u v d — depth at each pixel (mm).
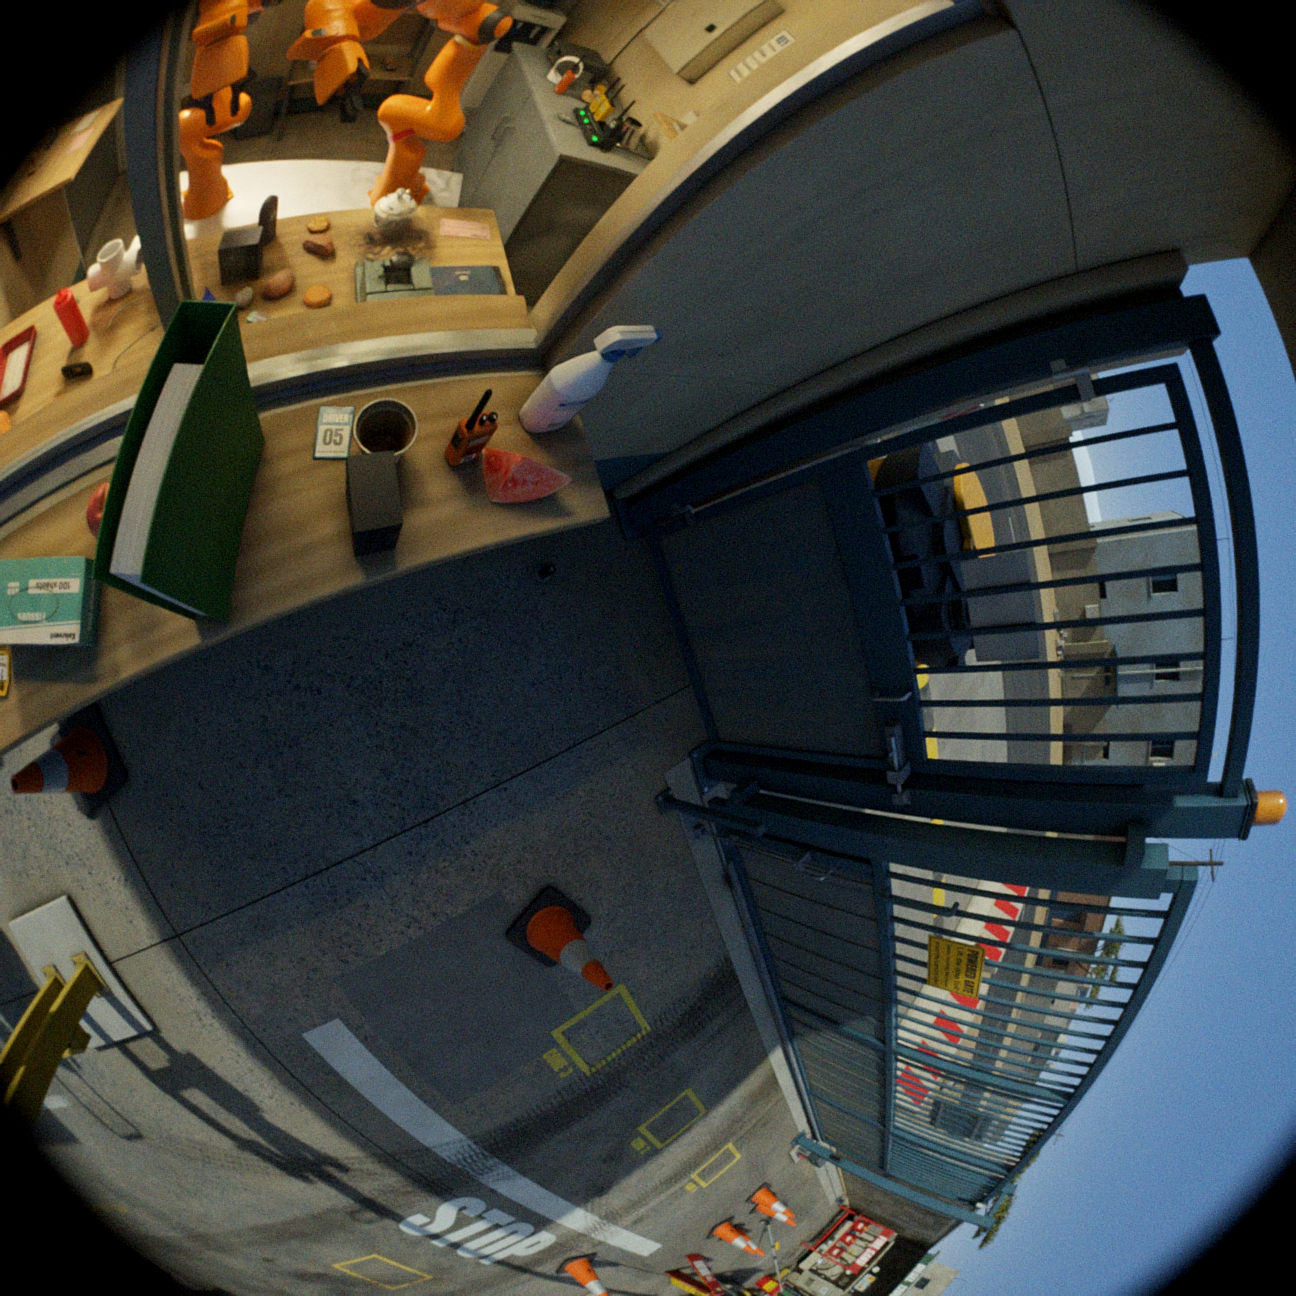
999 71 120
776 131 293
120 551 187
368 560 576
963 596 1139
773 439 1389
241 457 384
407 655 1477
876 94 205
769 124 285
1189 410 488
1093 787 958
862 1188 3362
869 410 1118
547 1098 1552
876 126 256
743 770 2050
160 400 196
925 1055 1566
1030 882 996
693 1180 2024
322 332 501
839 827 1542
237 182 462
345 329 526
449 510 654
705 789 2254
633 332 552
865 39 146
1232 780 554
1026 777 1102
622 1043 1849
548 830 1758
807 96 238
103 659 303
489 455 676
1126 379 589
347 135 1029
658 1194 1824
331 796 1263
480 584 1659
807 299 699
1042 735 1050
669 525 1941
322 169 637
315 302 652
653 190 438
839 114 244
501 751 1670
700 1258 1872
